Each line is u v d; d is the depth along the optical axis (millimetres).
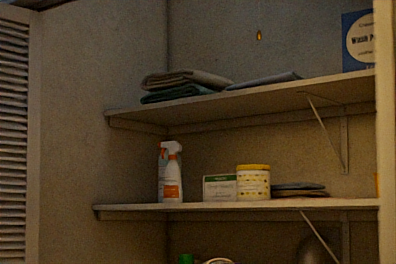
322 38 2430
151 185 2821
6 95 2108
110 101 2658
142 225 2767
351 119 2334
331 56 2401
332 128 2382
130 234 2710
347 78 1930
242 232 2620
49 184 2402
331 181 2373
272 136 2551
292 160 2486
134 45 2782
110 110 2599
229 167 2680
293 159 2483
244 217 2592
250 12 2653
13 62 2139
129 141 2731
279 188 2302
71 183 2482
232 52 2703
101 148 2608
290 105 2367
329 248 2332
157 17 2903
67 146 2475
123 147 2702
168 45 2941
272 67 2569
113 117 2637
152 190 2825
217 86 2469
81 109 2537
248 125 2605
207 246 2733
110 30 2678
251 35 2644
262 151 2578
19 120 2137
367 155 2287
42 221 2370
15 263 2100
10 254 2091
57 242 2418
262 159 2576
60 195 2439
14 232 2103
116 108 2682
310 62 2458
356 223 2300
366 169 2287
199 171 2783
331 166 2377
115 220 2649
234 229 2647
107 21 2667
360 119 2312
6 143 2099
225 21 2736
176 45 2910
